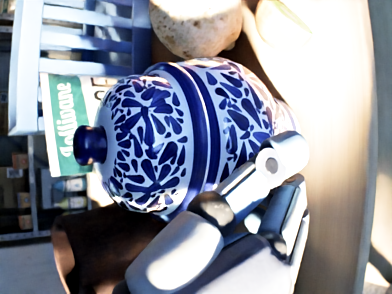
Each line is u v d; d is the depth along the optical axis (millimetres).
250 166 107
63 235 380
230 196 100
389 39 699
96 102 281
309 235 259
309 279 256
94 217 342
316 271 250
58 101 287
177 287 78
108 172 180
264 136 190
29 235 1601
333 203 239
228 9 268
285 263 89
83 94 289
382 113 739
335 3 228
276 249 91
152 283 79
